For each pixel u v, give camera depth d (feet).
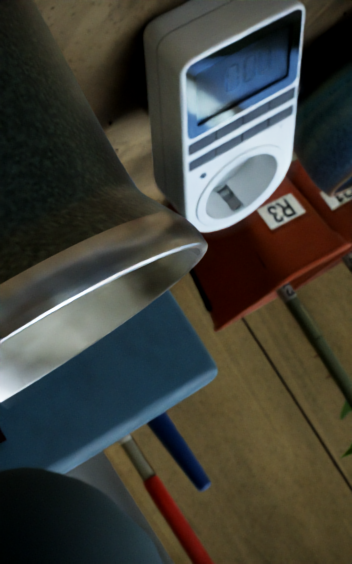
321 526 3.046
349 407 2.591
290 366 3.216
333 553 3.028
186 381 1.306
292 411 3.156
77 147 0.585
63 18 1.176
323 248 2.499
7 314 0.510
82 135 0.595
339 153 1.926
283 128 1.552
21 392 1.201
